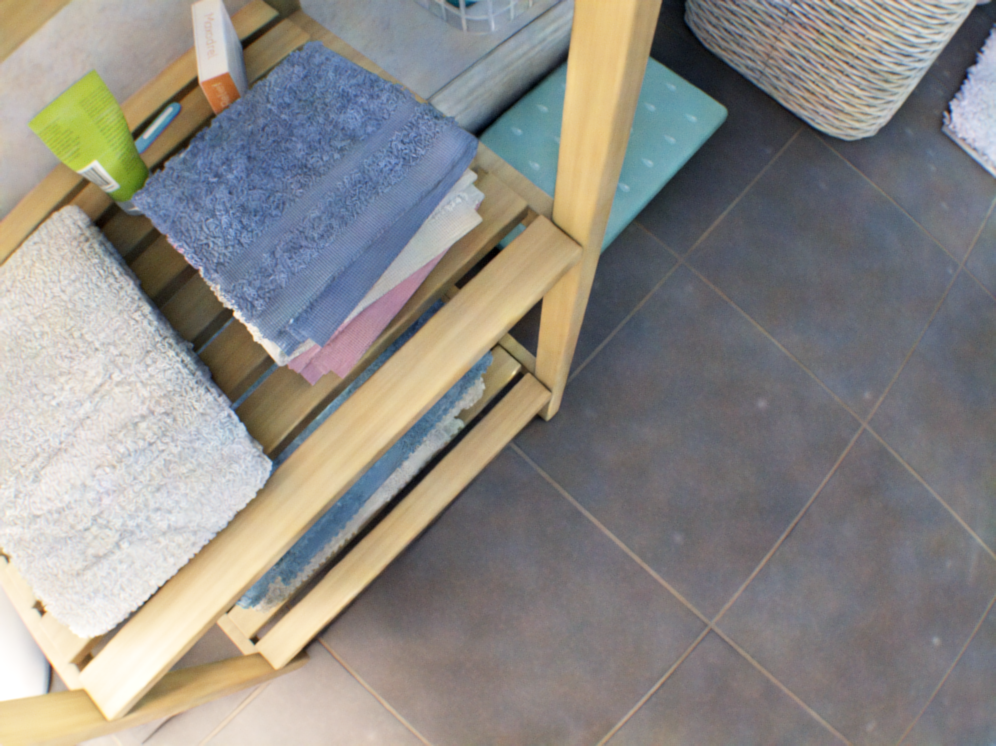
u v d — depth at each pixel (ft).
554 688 2.490
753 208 3.138
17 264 1.186
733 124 3.291
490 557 2.655
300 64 1.242
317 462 1.228
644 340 2.933
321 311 1.097
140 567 1.079
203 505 1.120
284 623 2.136
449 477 2.297
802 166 3.219
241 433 1.152
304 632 2.128
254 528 1.189
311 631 2.130
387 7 2.194
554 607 2.593
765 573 2.620
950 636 2.493
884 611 2.548
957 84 3.454
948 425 2.801
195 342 1.317
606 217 1.330
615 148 1.079
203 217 1.132
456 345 1.298
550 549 2.665
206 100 1.491
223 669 1.755
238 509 1.169
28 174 1.496
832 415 2.824
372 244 1.133
